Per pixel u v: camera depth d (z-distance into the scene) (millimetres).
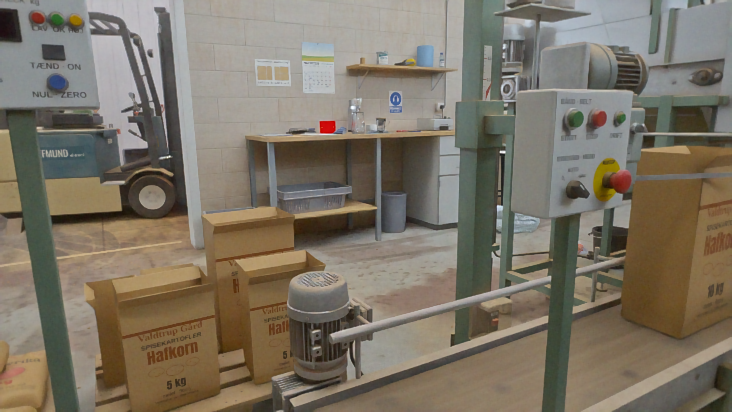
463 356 1225
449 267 3233
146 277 1508
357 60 4193
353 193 4406
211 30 3546
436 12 4523
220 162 3746
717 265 1318
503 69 2193
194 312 1443
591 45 1028
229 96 3694
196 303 1441
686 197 1234
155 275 1523
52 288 814
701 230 1235
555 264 820
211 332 1482
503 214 2377
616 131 773
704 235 1248
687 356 1206
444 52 4650
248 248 1787
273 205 3411
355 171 4376
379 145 3773
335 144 4226
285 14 3803
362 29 4165
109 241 4034
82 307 2626
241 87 3728
